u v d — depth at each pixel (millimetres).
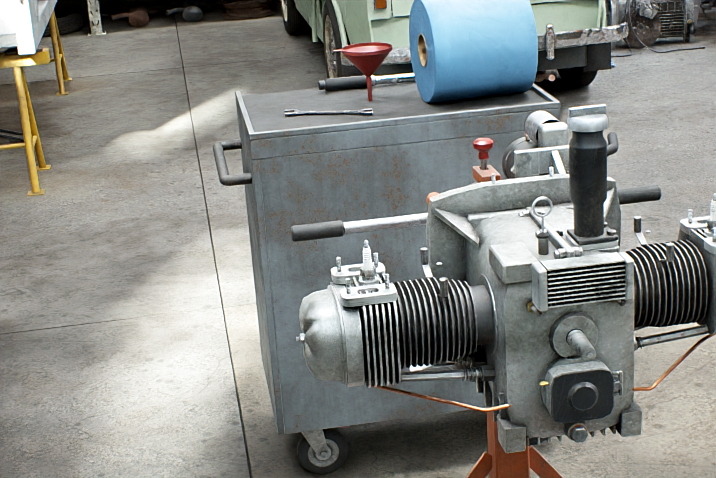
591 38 6269
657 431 3309
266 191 2909
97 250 4960
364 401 3104
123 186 5770
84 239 5097
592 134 1769
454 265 1997
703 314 1931
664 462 3159
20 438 3512
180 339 4084
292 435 3423
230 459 3321
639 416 1866
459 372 1883
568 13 6295
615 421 1872
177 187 5697
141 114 7087
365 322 1793
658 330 3903
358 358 1807
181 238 5028
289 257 2964
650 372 3635
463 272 2003
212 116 6929
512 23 2962
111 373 3875
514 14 2969
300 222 2943
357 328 1796
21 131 6898
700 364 3662
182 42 9120
